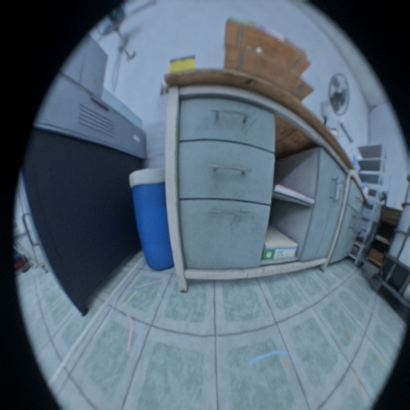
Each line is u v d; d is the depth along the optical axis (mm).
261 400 111
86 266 206
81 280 169
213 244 388
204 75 144
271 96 177
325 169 268
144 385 114
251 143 264
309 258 458
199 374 181
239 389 146
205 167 292
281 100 174
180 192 315
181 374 172
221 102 210
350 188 258
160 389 123
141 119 515
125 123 310
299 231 471
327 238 417
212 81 165
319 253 455
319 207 342
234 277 432
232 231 373
